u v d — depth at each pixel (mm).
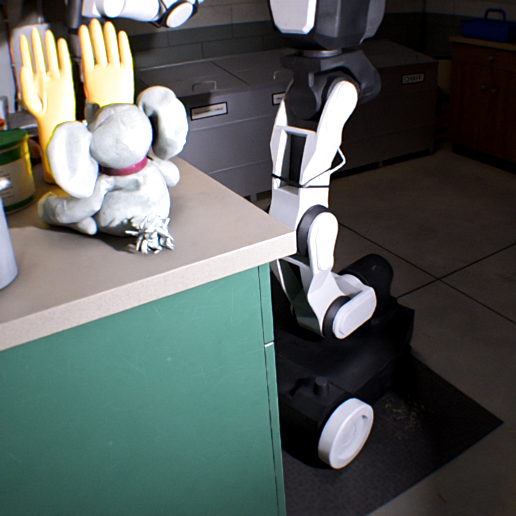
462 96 3637
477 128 3607
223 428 852
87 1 1016
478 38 3421
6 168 843
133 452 767
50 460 690
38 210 804
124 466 767
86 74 947
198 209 856
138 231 769
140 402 742
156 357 729
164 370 745
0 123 977
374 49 3687
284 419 1486
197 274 706
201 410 811
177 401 778
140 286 665
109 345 681
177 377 762
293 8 1196
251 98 2935
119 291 651
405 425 1586
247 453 907
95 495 757
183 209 858
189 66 3122
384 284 1774
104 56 939
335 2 1156
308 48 1267
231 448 880
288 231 772
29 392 638
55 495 715
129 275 674
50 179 1001
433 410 1635
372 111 3441
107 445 736
